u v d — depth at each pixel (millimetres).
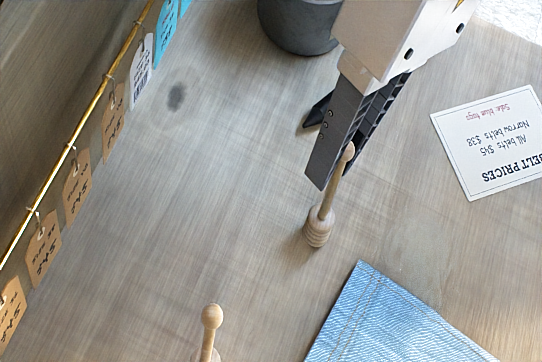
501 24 1856
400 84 439
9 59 349
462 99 611
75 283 496
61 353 474
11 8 359
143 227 520
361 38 369
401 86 445
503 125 604
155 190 534
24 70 368
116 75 506
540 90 627
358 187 560
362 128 454
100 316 488
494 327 526
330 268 527
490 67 630
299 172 558
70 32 407
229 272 515
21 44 356
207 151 555
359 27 368
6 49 349
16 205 417
